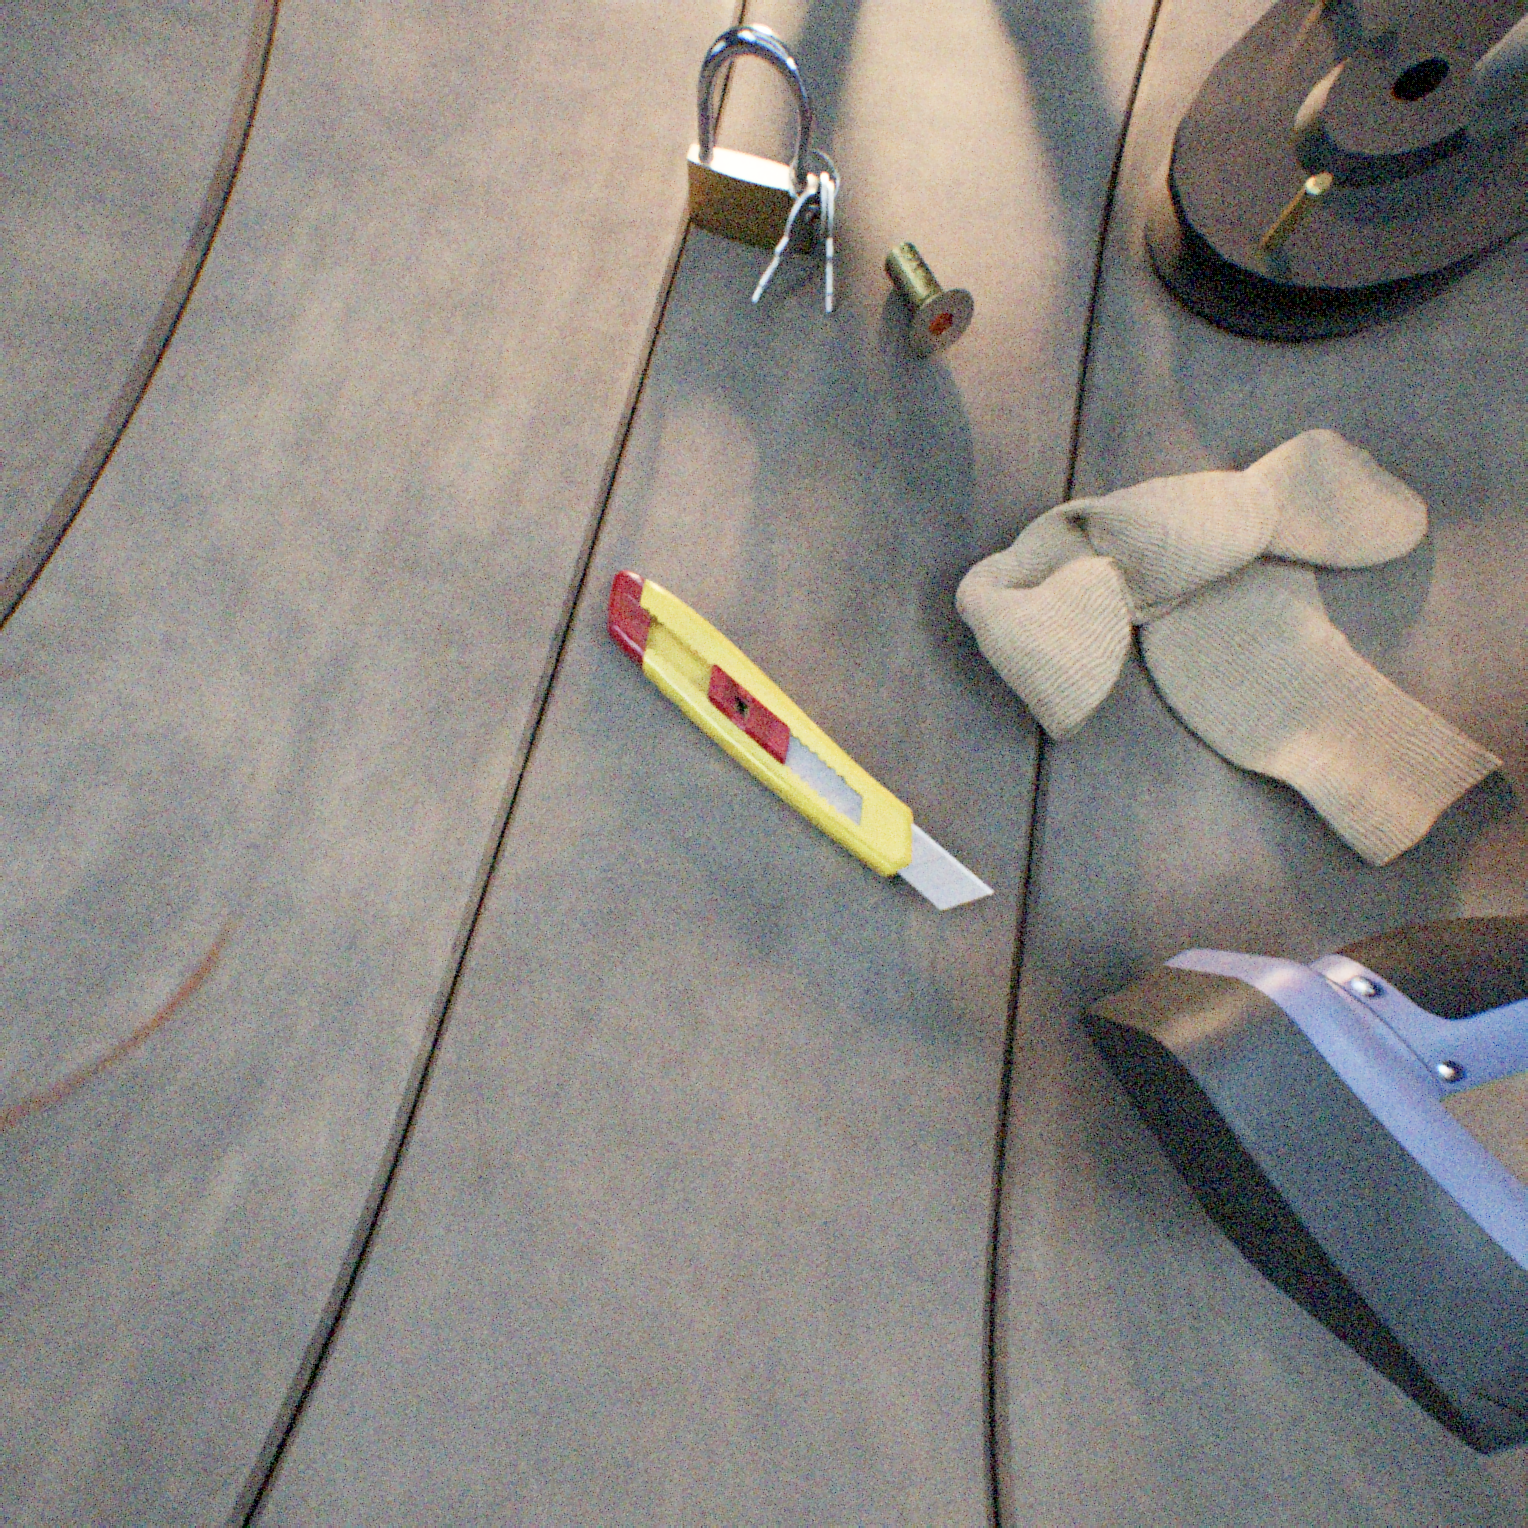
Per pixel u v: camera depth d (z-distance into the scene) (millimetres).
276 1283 265
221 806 310
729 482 360
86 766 313
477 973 293
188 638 330
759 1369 260
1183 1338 267
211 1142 276
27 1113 280
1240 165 378
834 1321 264
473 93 422
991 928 302
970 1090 285
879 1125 281
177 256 385
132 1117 278
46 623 330
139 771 313
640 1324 262
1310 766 312
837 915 302
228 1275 266
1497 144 372
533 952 296
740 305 390
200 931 296
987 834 313
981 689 332
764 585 344
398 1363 259
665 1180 274
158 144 400
